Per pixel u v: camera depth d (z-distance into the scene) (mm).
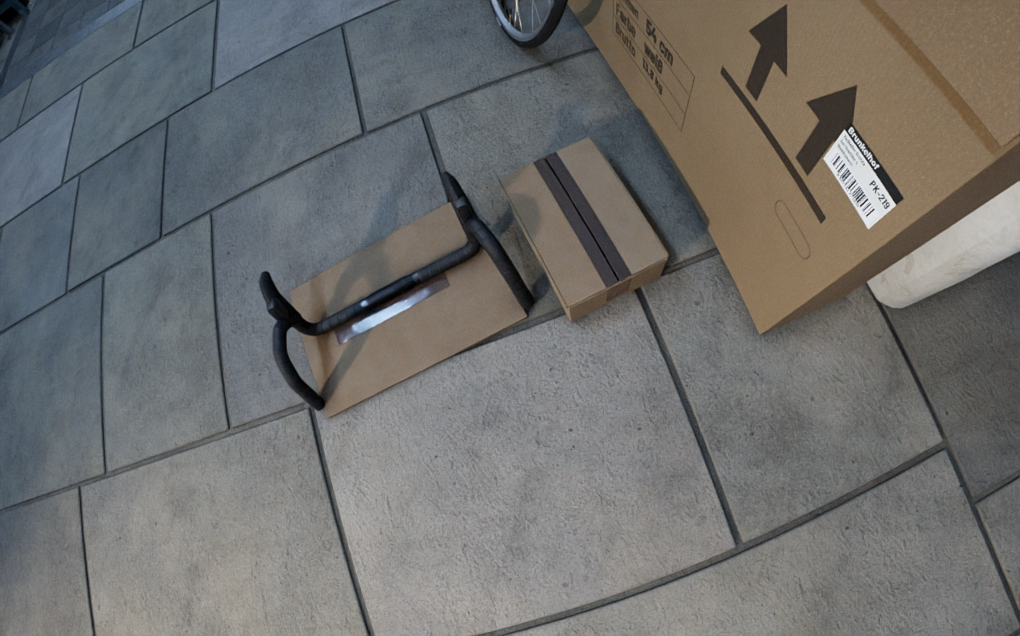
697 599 702
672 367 841
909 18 284
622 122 1011
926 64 300
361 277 987
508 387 875
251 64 1320
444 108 1105
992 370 711
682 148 870
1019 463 651
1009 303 739
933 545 646
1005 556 610
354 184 1078
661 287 883
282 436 918
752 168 647
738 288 853
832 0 365
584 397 847
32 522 960
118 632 833
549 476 814
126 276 1144
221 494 900
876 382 753
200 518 890
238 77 1321
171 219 1171
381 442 882
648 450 798
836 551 680
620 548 754
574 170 884
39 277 1233
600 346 870
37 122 1546
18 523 967
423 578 789
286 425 924
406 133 1099
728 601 691
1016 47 219
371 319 953
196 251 1115
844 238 492
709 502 751
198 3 1539
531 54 1118
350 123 1145
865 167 415
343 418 909
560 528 782
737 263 820
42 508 968
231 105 1272
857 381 761
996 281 757
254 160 1173
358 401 904
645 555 743
